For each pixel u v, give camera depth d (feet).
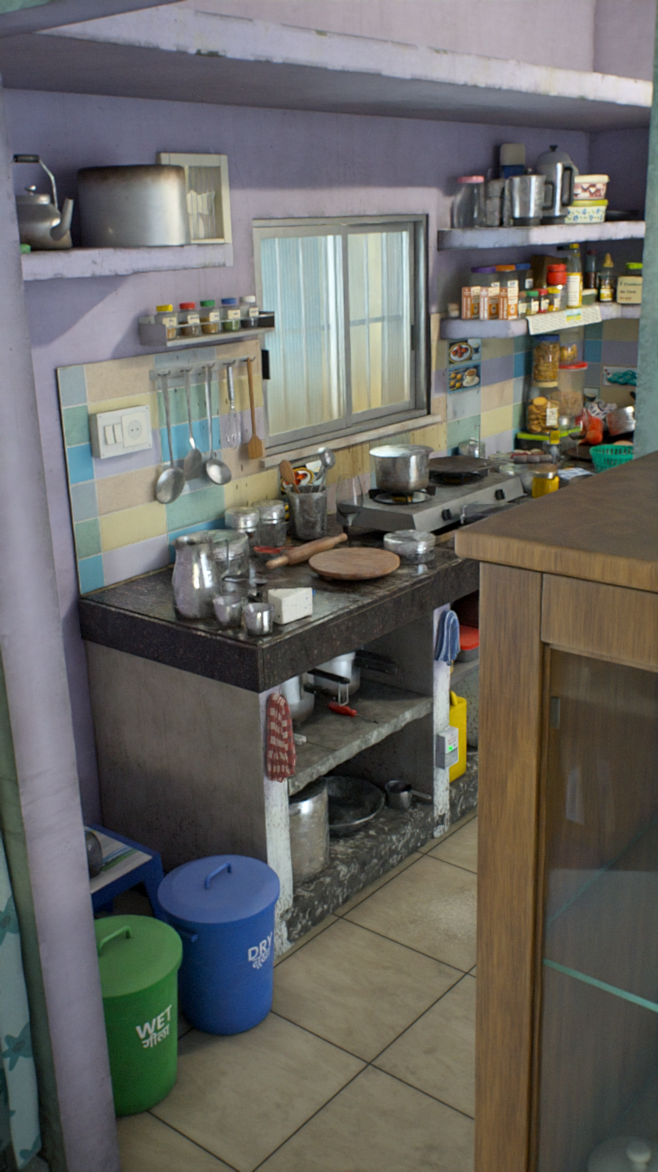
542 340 14.738
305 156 11.231
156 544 10.525
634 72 14.917
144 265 8.510
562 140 14.955
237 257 10.742
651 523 2.362
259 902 8.418
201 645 8.998
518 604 2.352
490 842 2.564
